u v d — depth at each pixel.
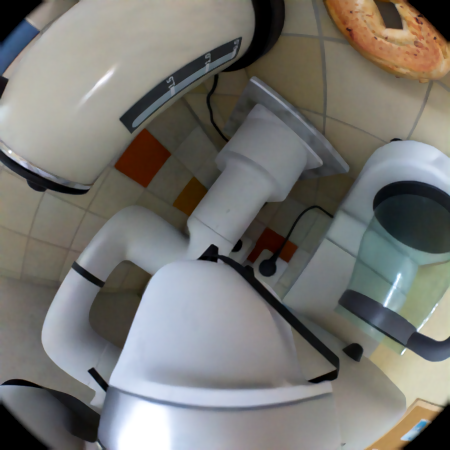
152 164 0.356
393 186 0.123
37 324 0.159
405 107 0.075
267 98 0.186
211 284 0.059
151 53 0.060
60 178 0.071
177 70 0.082
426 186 0.084
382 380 0.072
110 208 0.328
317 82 0.129
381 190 0.143
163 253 0.220
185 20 0.052
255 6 0.060
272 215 0.462
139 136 0.297
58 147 0.059
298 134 0.214
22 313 0.142
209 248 0.100
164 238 0.226
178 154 0.394
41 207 0.201
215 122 0.348
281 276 0.391
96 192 0.288
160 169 0.381
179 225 0.530
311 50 0.096
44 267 0.239
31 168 0.051
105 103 0.065
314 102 0.157
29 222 0.188
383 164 0.119
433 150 0.070
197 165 0.459
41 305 0.199
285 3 0.058
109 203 0.321
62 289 0.139
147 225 0.220
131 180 0.339
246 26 0.076
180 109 0.327
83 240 0.305
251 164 0.225
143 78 0.070
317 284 0.226
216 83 0.216
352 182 0.232
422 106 0.059
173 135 0.354
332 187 0.287
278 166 0.216
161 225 0.234
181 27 0.055
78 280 0.152
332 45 0.078
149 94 0.083
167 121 0.323
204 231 0.230
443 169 0.063
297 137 0.217
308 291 0.228
